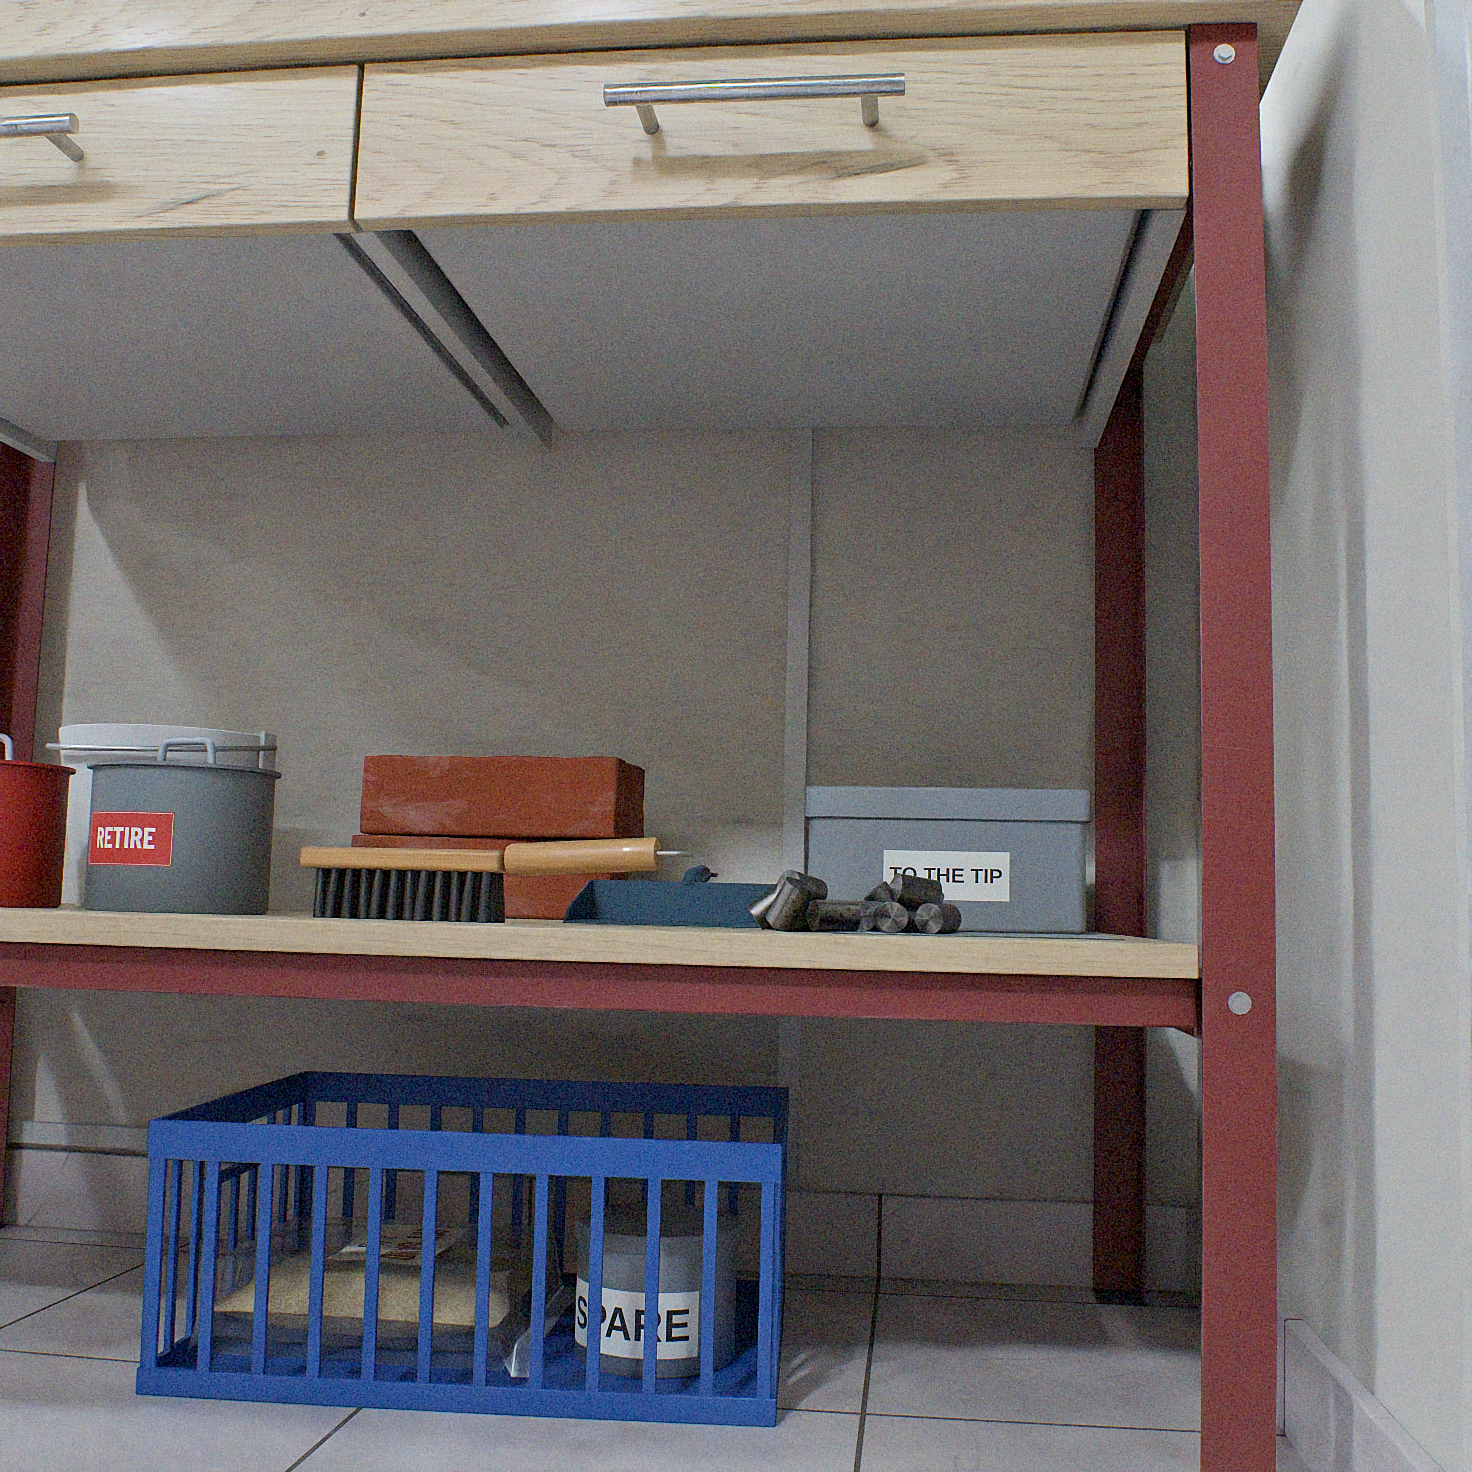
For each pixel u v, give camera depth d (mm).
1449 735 685
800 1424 922
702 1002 845
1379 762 791
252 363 1177
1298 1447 879
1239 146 845
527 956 845
